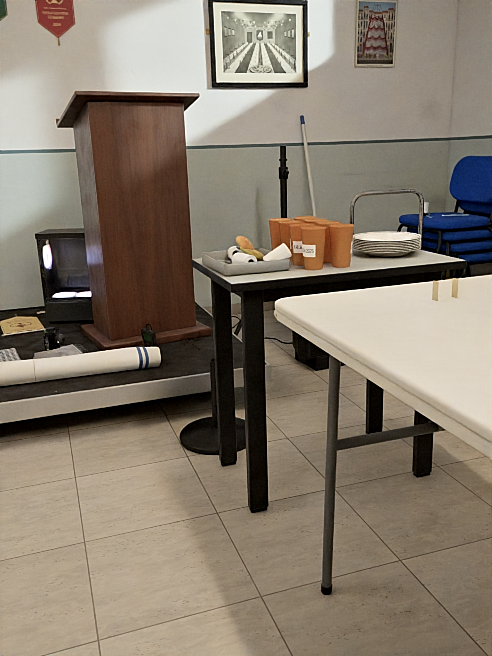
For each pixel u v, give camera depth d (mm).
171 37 3742
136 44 3690
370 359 1054
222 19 3800
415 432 1506
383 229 4518
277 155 4128
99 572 1693
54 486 2138
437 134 4469
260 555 1739
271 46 3932
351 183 4348
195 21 3764
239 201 4121
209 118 3928
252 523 1887
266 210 4196
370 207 4441
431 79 4350
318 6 3977
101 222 2799
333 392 1394
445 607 1528
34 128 3625
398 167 4434
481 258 3732
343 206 4371
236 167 4059
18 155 3632
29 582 1665
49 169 3703
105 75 3677
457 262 1891
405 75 4281
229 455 2226
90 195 2855
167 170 2893
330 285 1834
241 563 1708
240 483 2114
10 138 3598
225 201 4091
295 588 1606
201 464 2251
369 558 1713
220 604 1558
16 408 2367
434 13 4238
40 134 3643
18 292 3816
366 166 4353
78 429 2574
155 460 2292
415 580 1623
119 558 1747
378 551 1741
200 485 2110
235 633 1465
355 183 4358
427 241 3874
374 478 2120
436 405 884
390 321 1266
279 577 1648
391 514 1912
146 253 2933
